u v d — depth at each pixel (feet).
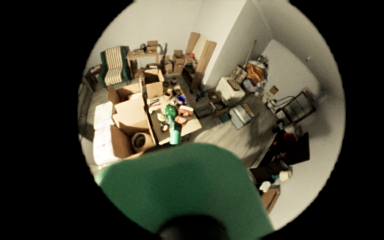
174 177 0.196
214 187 0.215
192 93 7.744
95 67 2.774
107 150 1.512
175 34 6.118
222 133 6.561
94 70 2.743
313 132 4.578
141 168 0.171
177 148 0.267
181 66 8.379
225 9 3.350
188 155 0.251
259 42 7.083
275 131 8.898
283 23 2.810
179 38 6.700
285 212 1.484
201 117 6.540
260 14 3.431
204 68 6.555
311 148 3.588
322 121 4.207
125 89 2.817
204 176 0.227
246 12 3.031
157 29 4.779
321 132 3.587
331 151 1.790
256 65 8.159
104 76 3.412
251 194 0.227
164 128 2.767
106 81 3.461
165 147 0.454
